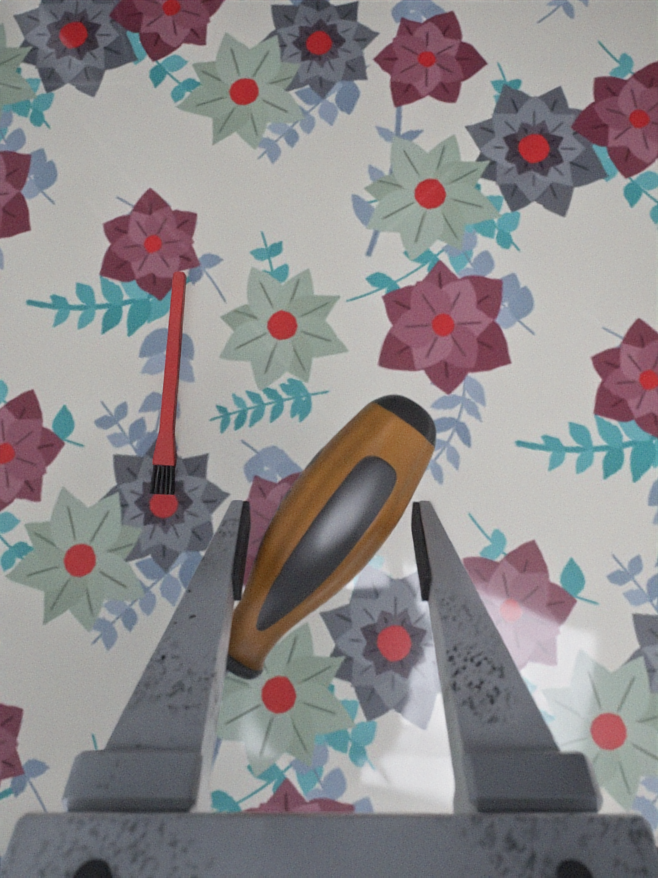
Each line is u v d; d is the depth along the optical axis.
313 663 0.414
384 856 0.117
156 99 0.478
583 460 0.424
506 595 0.414
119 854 0.117
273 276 0.453
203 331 0.450
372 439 0.197
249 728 0.410
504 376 0.435
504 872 0.115
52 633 0.425
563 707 0.403
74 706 0.417
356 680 0.411
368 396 0.438
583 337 0.436
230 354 0.447
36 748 0.414
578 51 0.467
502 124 0.462
